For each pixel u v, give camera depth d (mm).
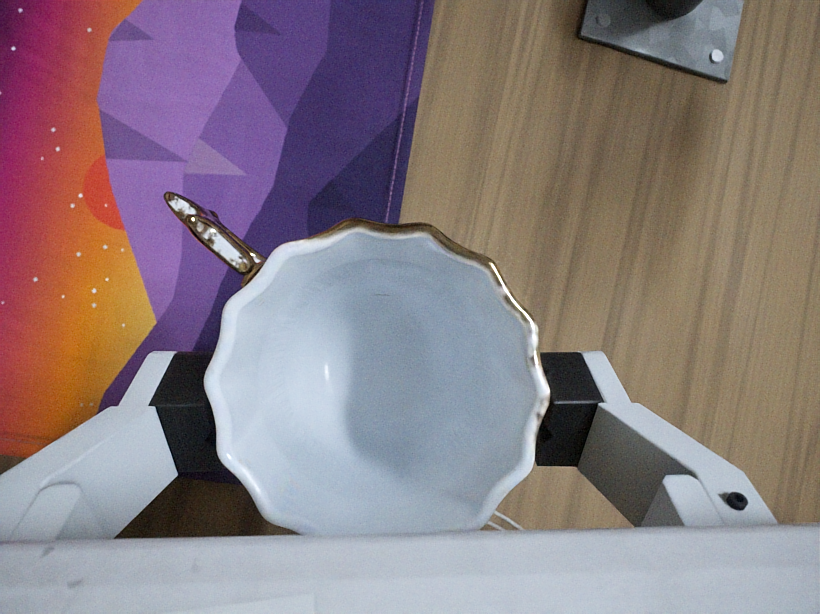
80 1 256
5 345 243
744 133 299
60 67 253
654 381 284
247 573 58
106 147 253
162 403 91
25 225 247
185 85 259
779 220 299
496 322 105
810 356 296
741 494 77
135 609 54
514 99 283
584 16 287
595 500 276
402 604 56
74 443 82
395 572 59
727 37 297
